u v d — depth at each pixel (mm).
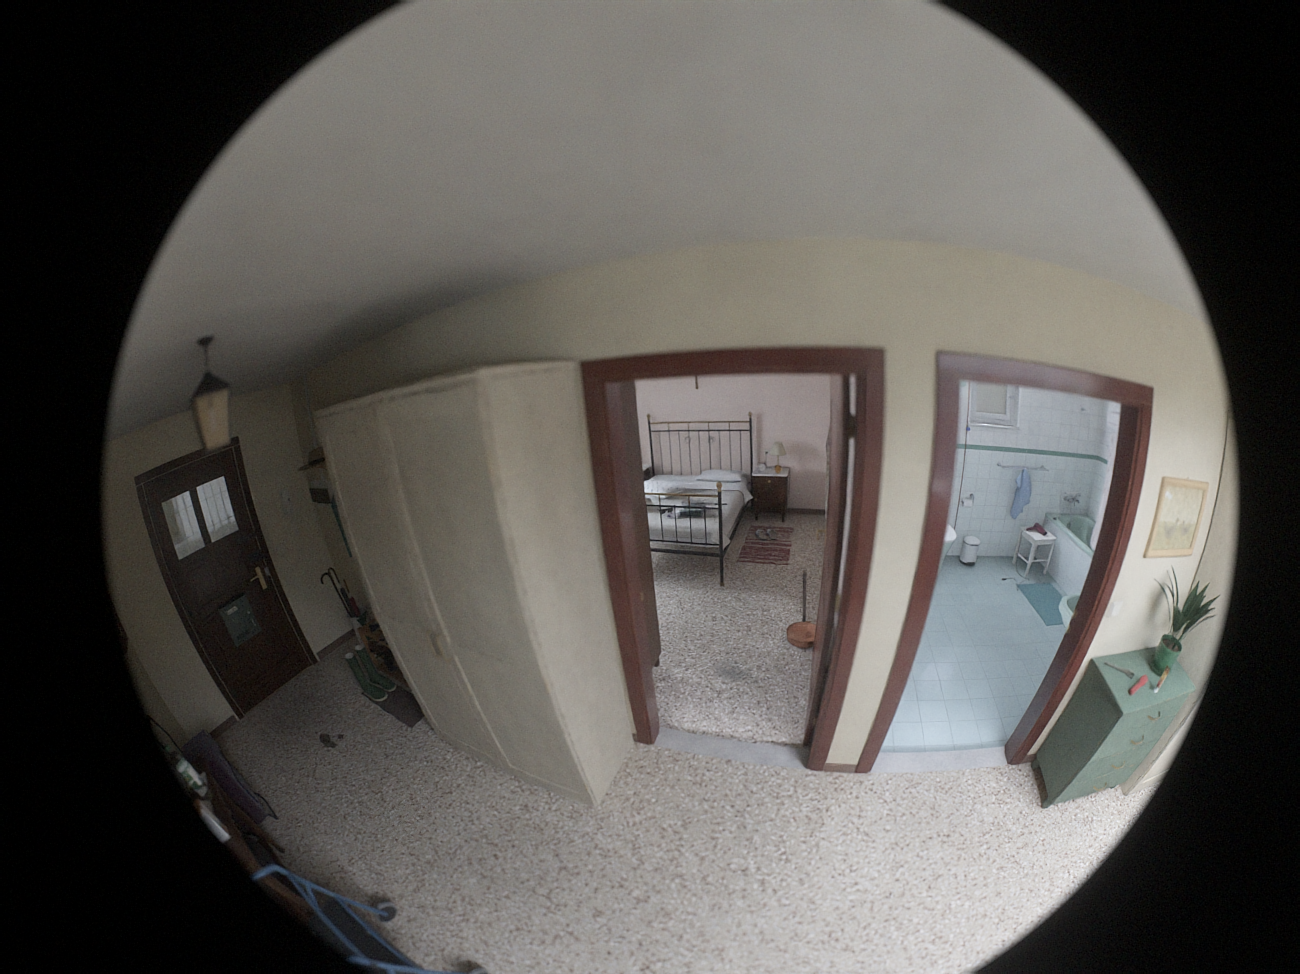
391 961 425
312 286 765
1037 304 887
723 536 3861
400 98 246
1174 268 325
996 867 880
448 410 1116
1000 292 933
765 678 2624
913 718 2018
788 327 1233
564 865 1358
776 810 1625
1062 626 2326
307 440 2492
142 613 980
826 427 4971
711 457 5613
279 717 1889
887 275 1064
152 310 284
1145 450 814
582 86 335
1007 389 3204
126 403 551
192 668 1361
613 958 876
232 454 1930
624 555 1735
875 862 1194
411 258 866
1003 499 3471
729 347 1319
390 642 1817
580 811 1689
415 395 1148
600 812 1687
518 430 1233
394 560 1511
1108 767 812
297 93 130
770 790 1755
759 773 1876
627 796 1791
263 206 303
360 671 2327
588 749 1664
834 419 1855
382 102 237
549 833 1538
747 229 1046
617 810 1702
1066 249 641
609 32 229
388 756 1868
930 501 1241
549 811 1675
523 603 1283
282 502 2424
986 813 1209
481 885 1170
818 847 1363
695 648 3020
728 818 1618
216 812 481
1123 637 1023
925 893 930
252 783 1204
